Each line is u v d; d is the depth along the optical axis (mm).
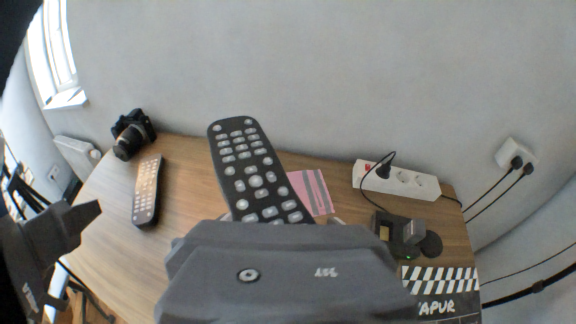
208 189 370
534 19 115
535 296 399
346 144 456
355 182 418
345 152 475
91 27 163
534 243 532
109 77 312
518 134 327
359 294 50
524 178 433
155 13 213
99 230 238
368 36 265
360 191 429
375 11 230
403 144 431
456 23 206
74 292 405
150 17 217
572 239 288
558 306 224
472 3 166
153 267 243
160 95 379
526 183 448
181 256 67
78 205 102
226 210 348
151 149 410
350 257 74
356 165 437
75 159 555
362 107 375
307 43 288
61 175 722
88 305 441
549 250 418
